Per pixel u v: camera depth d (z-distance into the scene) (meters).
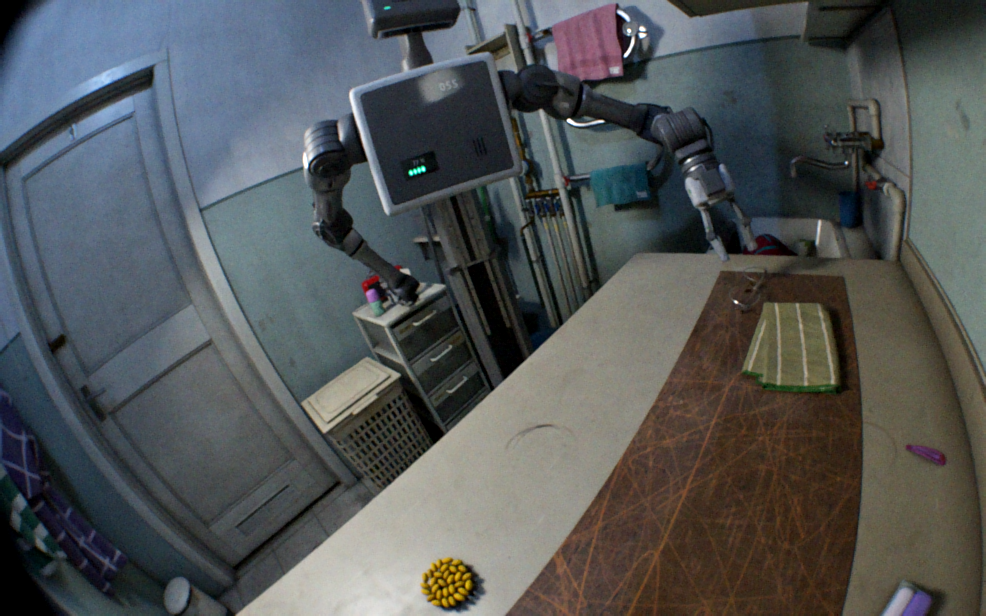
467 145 0.638
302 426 1.190
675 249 1.372
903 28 0.286
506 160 0.674
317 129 0.551
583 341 0.540
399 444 1.278
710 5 0.428
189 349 0.873
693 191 0.528
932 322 0.315
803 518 0.204
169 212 0.785
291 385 1.175
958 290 0.261
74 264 0.441
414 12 0.516
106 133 0.486
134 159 0.624
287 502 1.146
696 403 0.364
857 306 0.418
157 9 0.457
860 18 0.432
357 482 1.377
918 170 0.378
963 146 0.217
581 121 1.250
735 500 0.245
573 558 0.236
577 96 0.707
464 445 0.388
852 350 0.348
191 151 0.783
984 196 0.189
